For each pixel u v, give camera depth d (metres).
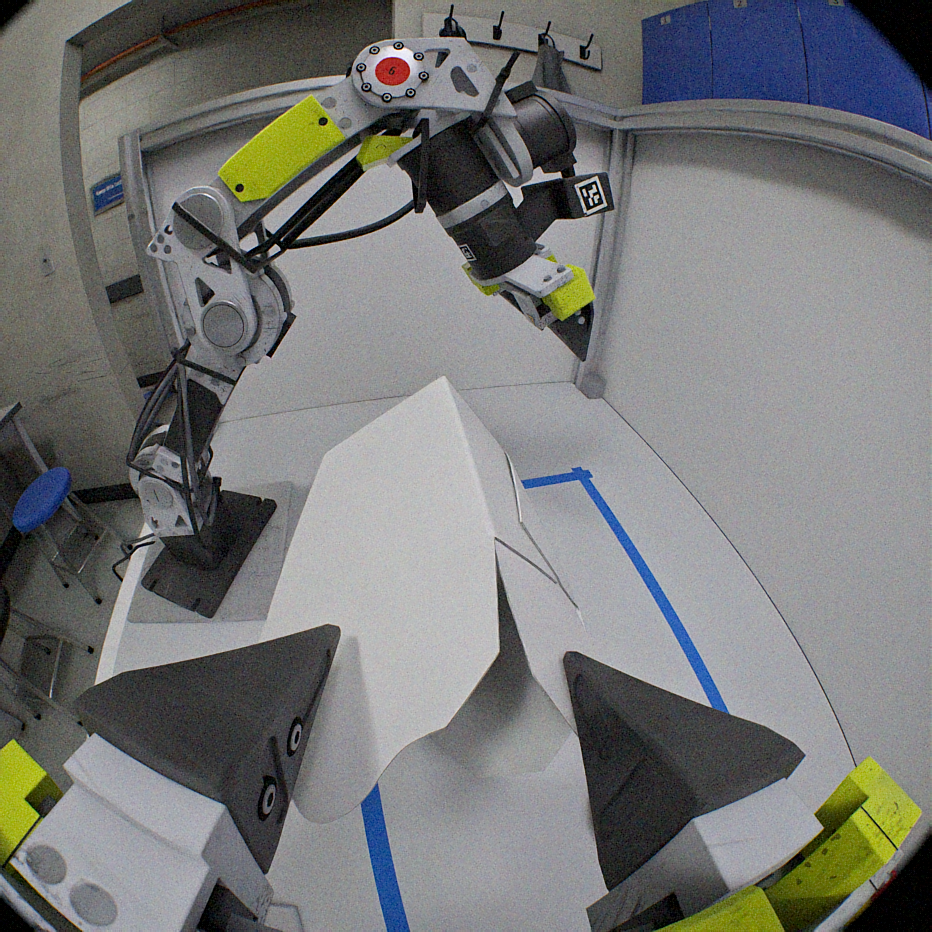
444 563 0.094
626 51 0.606
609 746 0.053
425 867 0.170
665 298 0.469
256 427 0.619
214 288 0.196
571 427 0.615
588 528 0.442
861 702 0.152
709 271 0.369
